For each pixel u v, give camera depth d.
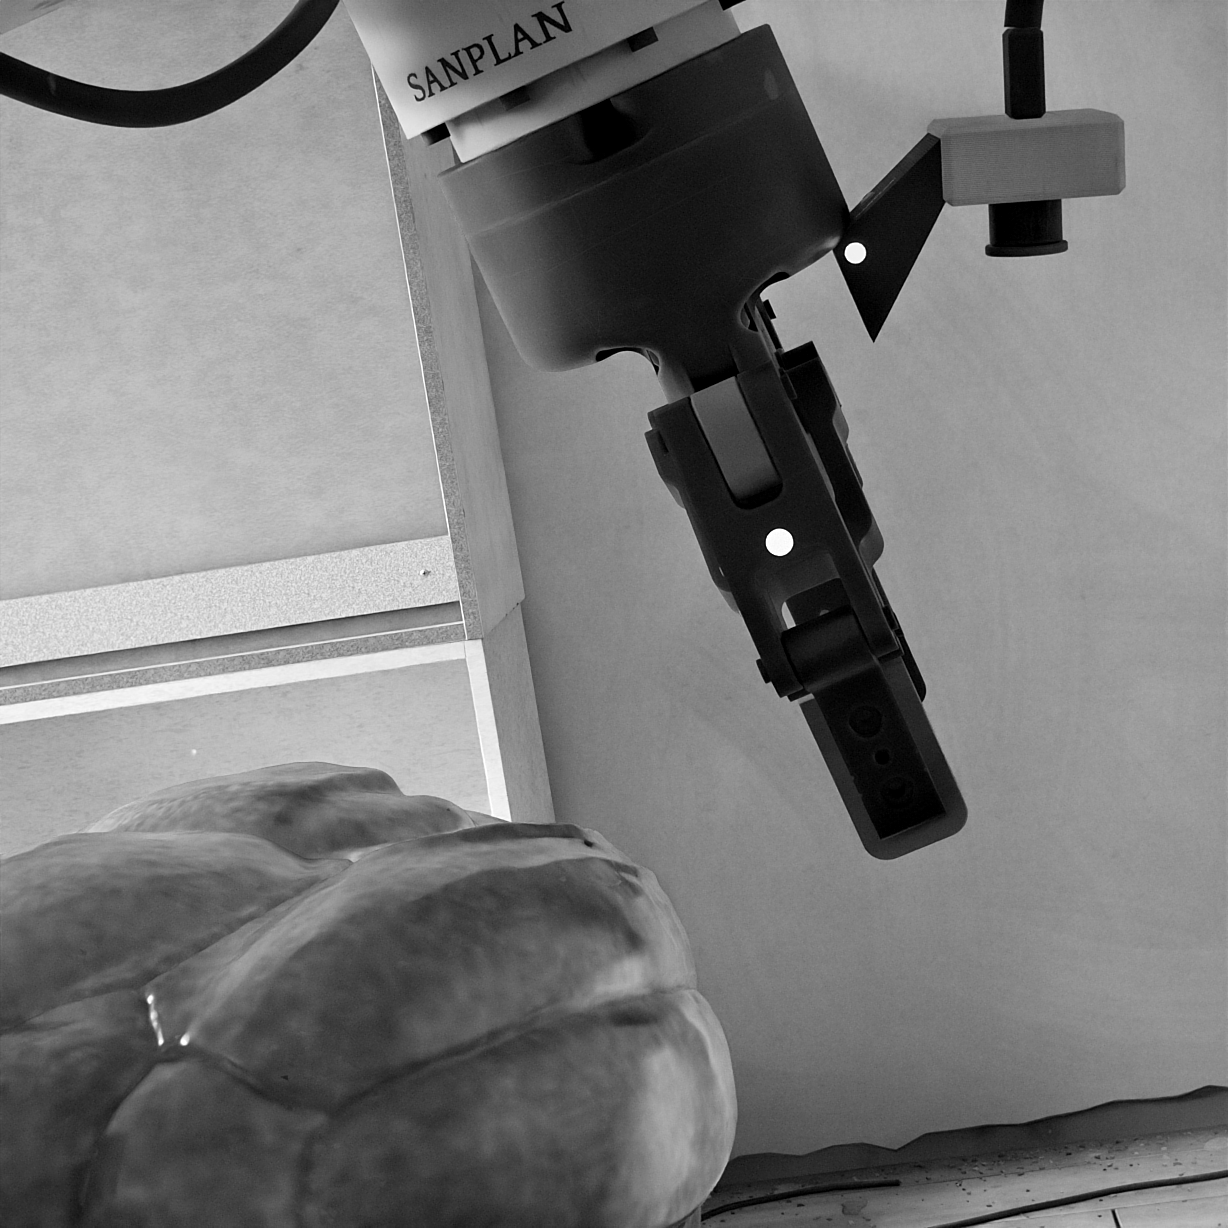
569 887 0.441
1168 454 2.696
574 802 2.797
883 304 0.504
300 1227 0.397
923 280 2.693
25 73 0.456
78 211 2.405
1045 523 2.716
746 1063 2.820
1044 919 2.772
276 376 2.409
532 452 2.751
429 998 0.411
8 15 0.472
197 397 2.418
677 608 2.760
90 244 2.408
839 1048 2.809
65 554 2.450
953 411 2.708
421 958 0.415
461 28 0.471
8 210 2.411
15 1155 0.399
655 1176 0.424
